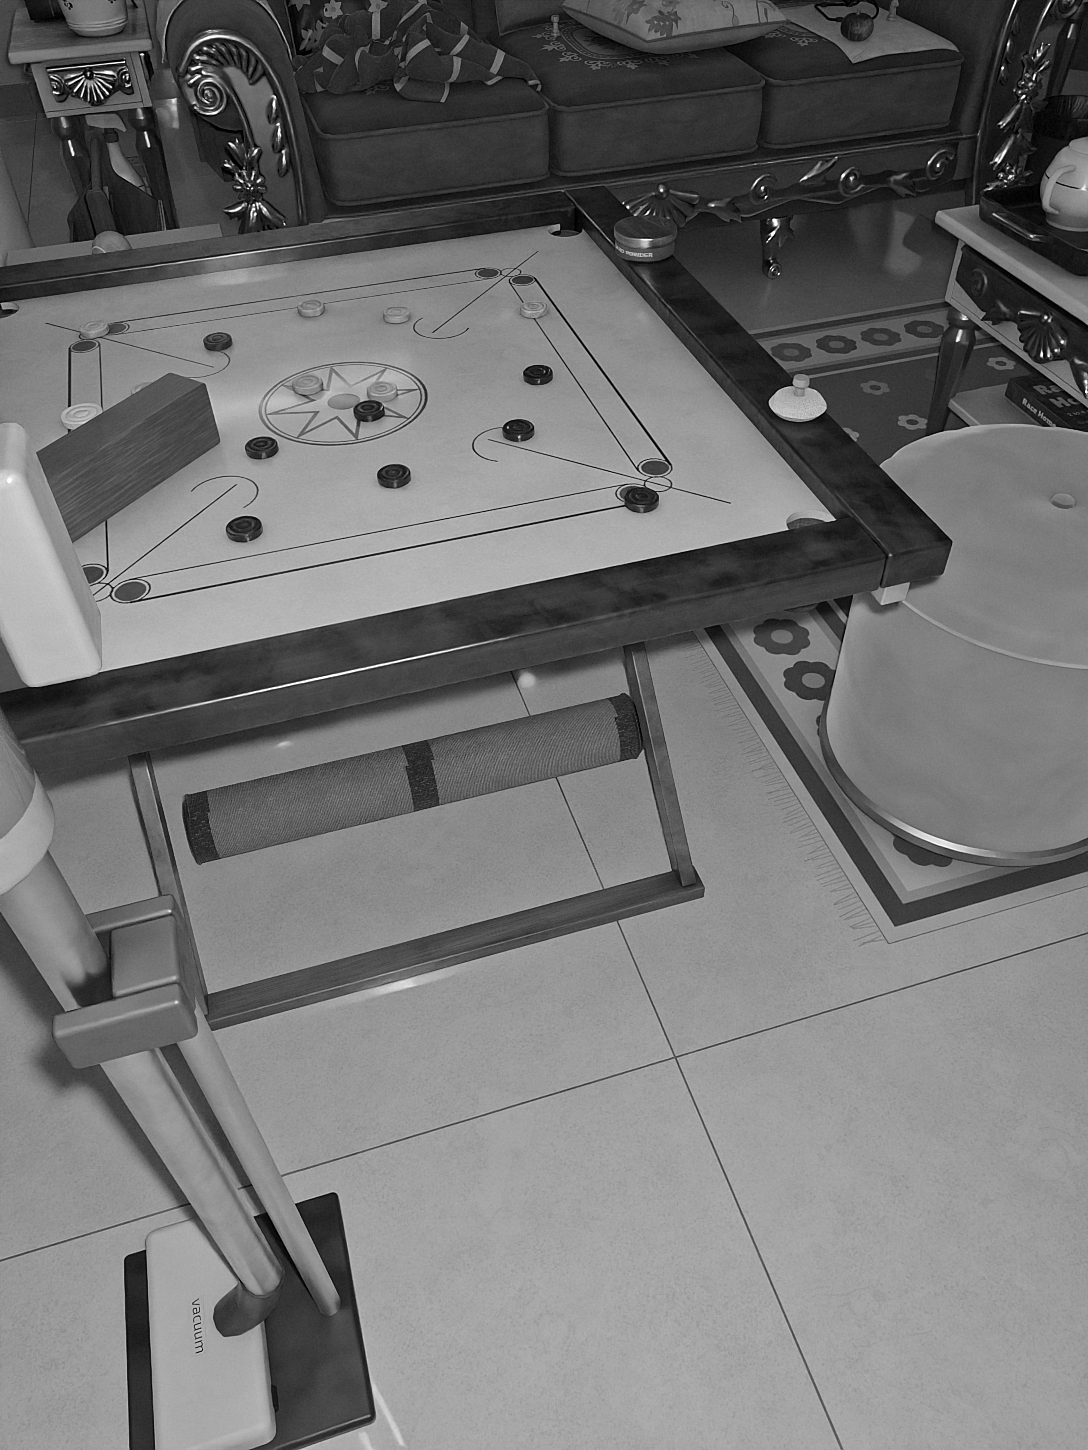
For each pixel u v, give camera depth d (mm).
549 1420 1006
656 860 1459
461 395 1102
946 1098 1216
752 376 1075
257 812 1426
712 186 2494
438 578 890
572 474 994
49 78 2363
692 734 1623
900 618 1262
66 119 2441
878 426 2220
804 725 1624
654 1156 1177
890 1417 1001
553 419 1064
